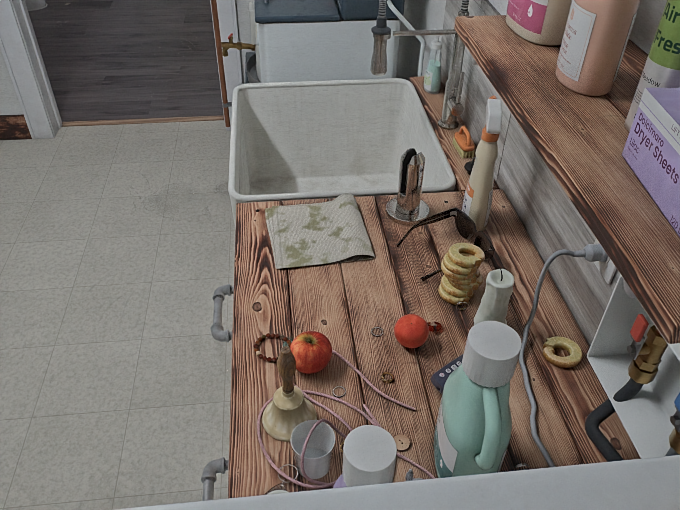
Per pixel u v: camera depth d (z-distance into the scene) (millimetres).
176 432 1952
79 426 1964
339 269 1199
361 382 995
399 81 1894
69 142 3296
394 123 1982
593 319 1045
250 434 917
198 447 1912
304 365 971
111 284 2464
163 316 2334
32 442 1918
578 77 749
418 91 1838
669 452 784
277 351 1040
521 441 914
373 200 1376
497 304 1030
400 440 910
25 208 2842
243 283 1166
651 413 848
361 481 620
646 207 581
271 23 1971
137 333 2267
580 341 1066
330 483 849
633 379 847
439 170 1573
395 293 1150
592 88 748
